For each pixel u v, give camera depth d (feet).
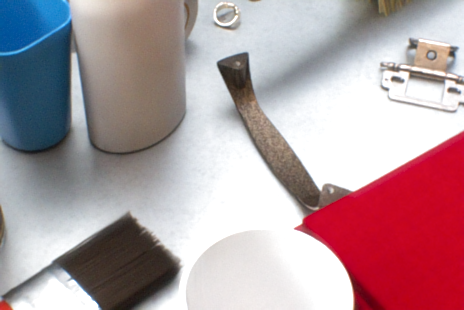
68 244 1.838
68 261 1.754
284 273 1.548
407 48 2.276
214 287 1.534
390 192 1.755
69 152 2.012
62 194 1.928
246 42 2.280
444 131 2.078
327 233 1.683
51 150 2.015
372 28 2.327
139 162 1.995
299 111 2.114
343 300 1.421
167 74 1.918
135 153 2.013
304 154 2.021
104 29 1.747
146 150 2.020
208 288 1.520
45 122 1.937
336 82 2.184
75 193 1.931
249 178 1.969
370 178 1.975
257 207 1.914
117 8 1.719
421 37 2.307
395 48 2.275
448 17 2.365
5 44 1.974
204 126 2.075
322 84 2.179
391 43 2.288
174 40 1.883
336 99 2.144
